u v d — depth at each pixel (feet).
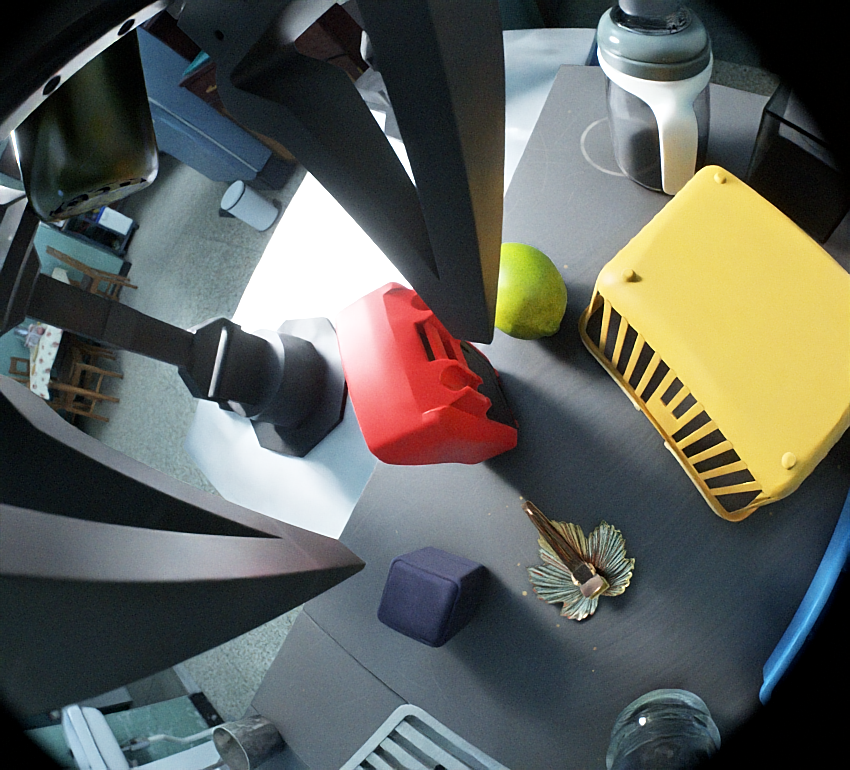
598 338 0.761
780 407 0.344
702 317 0.433
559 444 0.763
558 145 0.896
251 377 1.609
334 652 0.919
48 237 8.302
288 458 1.820
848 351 0.285
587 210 0.823
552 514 0.735
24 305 0.782
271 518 0.225
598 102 0.845
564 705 0.587
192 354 1.363
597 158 0.827
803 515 0.428
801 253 0.342
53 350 6.787
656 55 0.399
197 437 2.291
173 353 1.295
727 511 0.531
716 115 0.638
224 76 0.176
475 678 0.711
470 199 0.169
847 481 0.381
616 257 0.536
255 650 4.554
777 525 0.458
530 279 0.692
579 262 0.815
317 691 0.913
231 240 7.102
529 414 0.813
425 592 0.673
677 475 0.609
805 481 0.441
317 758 0.844
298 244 2.155
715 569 0.513
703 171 0.457
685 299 0.451
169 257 8.842
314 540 0.225
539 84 1.516
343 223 1.990
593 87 0.860
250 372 1.604
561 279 0.716
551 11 3.661
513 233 0.923
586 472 0.717
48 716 5.338
